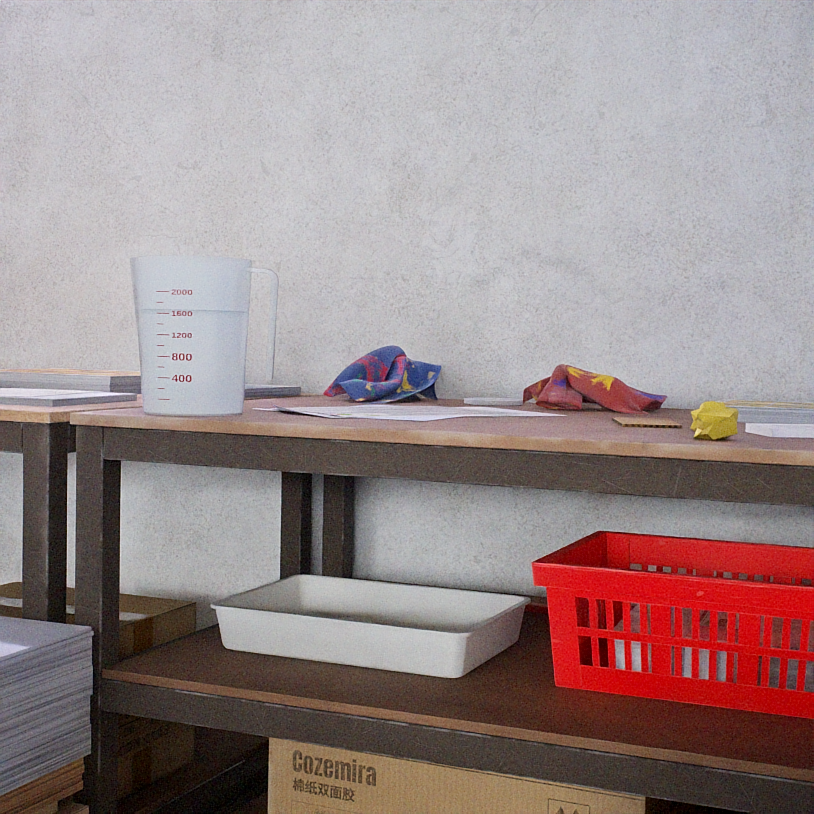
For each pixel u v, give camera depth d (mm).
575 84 2113
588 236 2114
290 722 1518
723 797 1326
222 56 2364
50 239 2528
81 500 1620
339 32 2272
